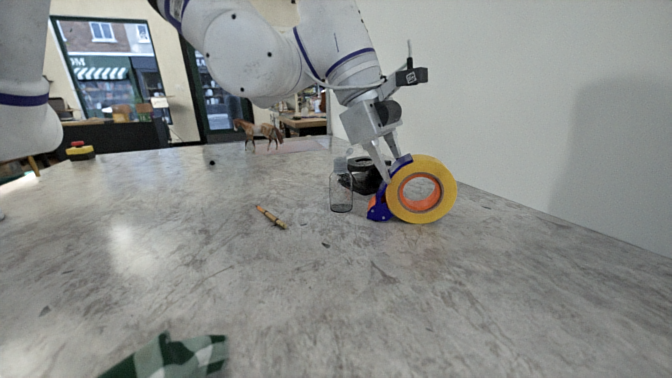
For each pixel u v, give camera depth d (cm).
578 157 46.4
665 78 35.9
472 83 64.0
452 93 70.2
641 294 31.8
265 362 25.2
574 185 47.6
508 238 44.5
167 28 497.2
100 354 26.5
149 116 276.1
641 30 37.2
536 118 51.8
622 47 39.2
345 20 42.5
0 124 56.7
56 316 31.4
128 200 67.1
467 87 65.5
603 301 30.9
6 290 36.1
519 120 54.9
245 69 32.2
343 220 52.8
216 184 77.2
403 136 93.5
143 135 269.9
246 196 67.1
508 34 54.3
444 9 68.4
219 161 104.8
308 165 94.5
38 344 27.8
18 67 54.4
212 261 40.9
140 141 270.7
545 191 52.3
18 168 208.5
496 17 56.1
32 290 35.9
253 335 28.0
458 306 30.9
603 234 48.9
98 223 55.0
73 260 42.4
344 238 46.2
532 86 51.6
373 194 65.7
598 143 43.5
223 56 32.0
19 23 50.8
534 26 49.7
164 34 498.6
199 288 35.2
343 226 50.4
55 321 30.7
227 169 92.8
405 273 36.8
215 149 129.3
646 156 38.7
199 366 24.6
